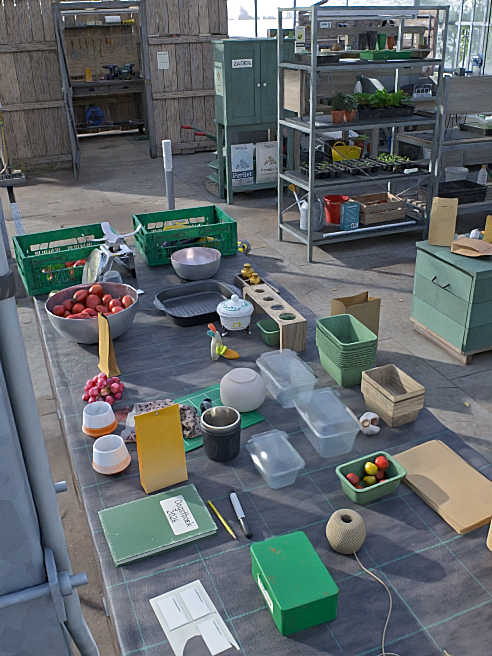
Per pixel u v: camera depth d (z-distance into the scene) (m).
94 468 1.454
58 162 8.102
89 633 0.530
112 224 5.861
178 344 2.034
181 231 2.633
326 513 1.333
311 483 1.420
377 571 1.189
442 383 3.250
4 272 0.362
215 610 1.118
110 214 6.161
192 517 1.309
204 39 8.118
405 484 1.408
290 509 1.347
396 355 3.525
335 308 3.385
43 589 0.442
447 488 1.367
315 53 4.192
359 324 1.813
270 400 1.729
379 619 1.092
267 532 1.288
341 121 4.635
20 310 4.181
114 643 1.926
